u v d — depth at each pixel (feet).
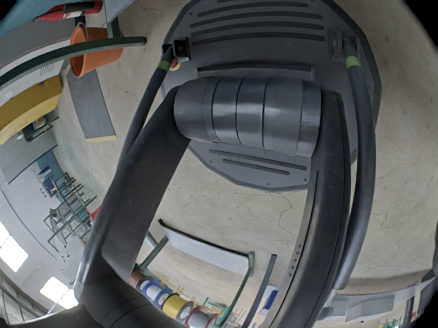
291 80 0.568
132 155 0.703
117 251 0.646
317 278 0.274
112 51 1.861
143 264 4.278
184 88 0.797
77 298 0.415
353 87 0.399
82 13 1.328
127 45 1.624
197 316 2.574
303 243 0.417
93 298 0.407
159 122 0.780
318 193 0.428
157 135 0.782
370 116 0.339
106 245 0.587
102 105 3.227
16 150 6.873
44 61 0.720
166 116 0.808
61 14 0.911
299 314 0.240
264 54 0.751
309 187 0.621
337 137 0.423
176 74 1.092
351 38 0.392
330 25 0.443
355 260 0.289
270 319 0.345
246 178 1.332
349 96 0.623
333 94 0.510
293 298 0.283
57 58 0.855
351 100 0.627
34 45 1.043
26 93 2.641
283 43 0.658
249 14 0.623
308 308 0.240
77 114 4.416
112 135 3.684
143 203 0.778
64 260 3.770
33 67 0.628
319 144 0.543
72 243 4.596
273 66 0.683
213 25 0.757
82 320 0.281
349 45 0.394
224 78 0.738
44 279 13.984
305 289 0.273
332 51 0.527
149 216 0.831
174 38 0.913
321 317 0.270
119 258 0.657
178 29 0.856
